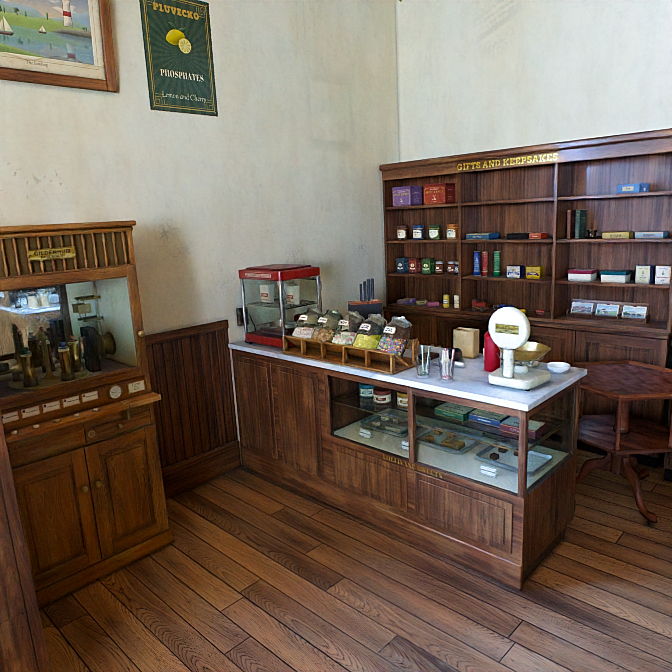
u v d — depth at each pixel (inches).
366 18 170.58
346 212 173.77
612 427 125.85
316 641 88.59
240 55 139.69
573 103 147.52
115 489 107.22
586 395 147.50
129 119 121.22
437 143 178.50
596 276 150.65
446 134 175.64
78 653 88.21
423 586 100.49
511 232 165.39
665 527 114.34
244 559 111.36
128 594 102.20
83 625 94.54
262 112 146.55
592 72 142.82
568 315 153.38
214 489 141.50
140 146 123.72
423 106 179.52
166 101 126.72
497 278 161.40
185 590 102.65
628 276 140.74
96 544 105.52
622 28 136.13
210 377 143.93
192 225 135.40
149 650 88.27
